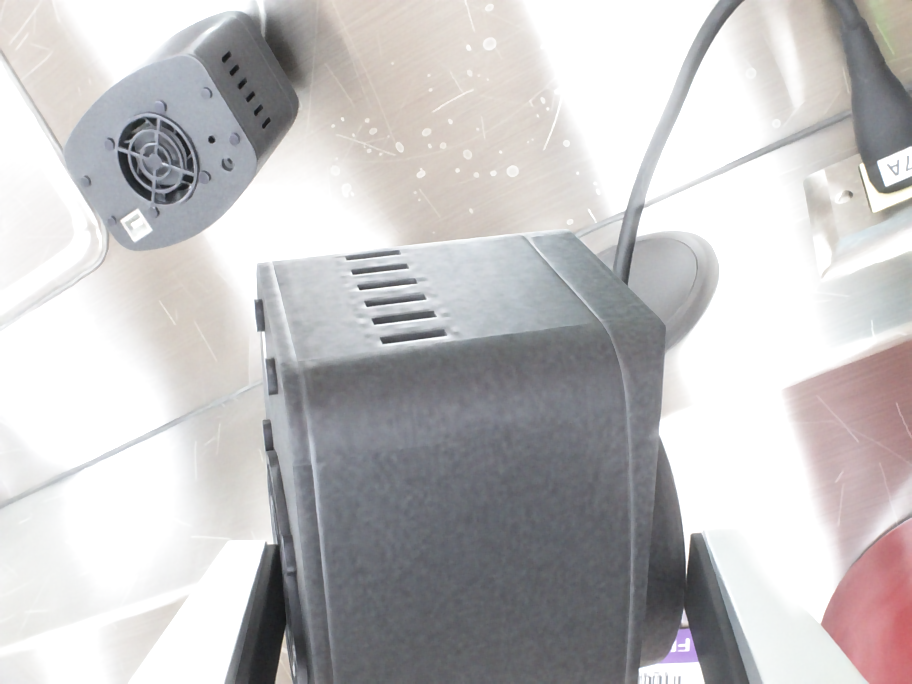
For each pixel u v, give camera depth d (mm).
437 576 130
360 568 127
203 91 392
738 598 141
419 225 478
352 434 125
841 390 308
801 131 418
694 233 402
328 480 124
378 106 451
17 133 491
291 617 143
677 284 378
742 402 317
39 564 531
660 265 396
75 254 522
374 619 129
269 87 427
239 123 399
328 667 129
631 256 376
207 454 513
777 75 409
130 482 545
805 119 416
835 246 336
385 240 486
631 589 139
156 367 555
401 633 130
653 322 140
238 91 405
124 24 451
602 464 134
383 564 127
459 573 131
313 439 123
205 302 525
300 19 436
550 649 138
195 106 398
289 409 124
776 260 360
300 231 492
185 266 516
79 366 567
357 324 139
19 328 561
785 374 311
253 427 506
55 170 496
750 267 366
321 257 161
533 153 449
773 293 345
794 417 316
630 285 397
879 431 313
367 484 125
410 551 128
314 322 140
